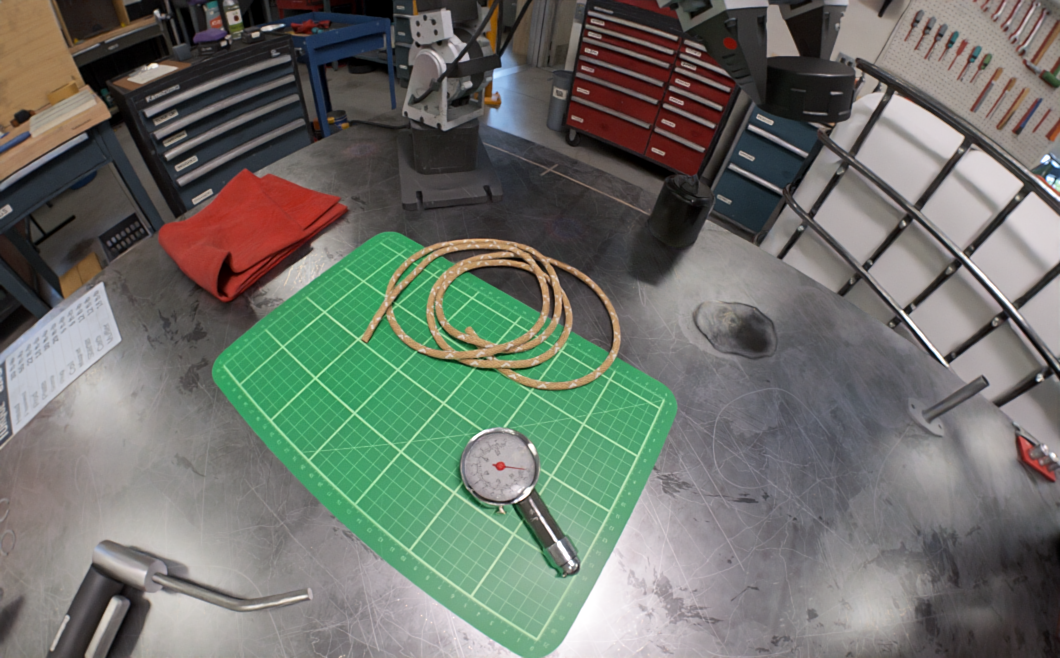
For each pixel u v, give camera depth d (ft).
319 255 1.196
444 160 1.490
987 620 0.612
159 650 0.434
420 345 0.999
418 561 0.689
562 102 8.114
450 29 1.065
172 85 2.578
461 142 1.449
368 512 0.733
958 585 0.700
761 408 1.060
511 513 0.785
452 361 1.008
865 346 1.318
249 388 0.851
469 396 0.951
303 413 0.843
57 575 0.425
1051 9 2.249
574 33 7.642
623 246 1.445
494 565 0.709
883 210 2.411
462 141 1.447
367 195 1.439
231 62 3.001
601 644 0.635
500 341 1.072
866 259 2.662
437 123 1.337
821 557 0.778
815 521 0.843
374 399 0.903
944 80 4.169
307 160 1.571
